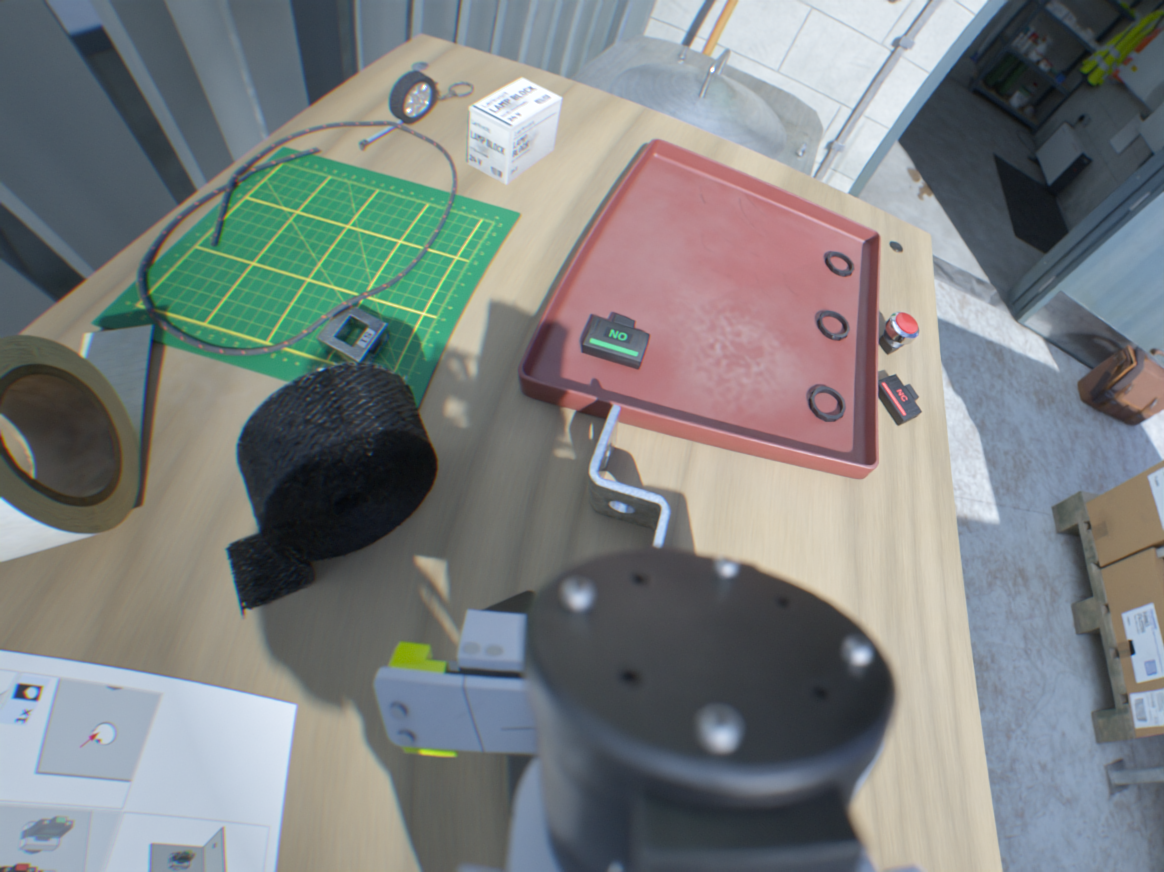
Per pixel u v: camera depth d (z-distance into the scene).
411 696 0.071
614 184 0.322
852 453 0.359
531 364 0.223
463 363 0.196
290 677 0.068
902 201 2.144
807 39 1.145
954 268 2.122
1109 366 2.148
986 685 1.223
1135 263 1.977
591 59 0.898
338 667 0.089
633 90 0.584
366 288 0.152
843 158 1.499
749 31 1.081
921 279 0.530
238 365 0.079
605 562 0.067
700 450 0.286
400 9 0.215
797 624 0.077
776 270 0.395
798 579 0.289
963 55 3.782
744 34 1.084
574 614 0.051
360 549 0.119
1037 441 1.895
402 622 0.125
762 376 0.339
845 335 0.405
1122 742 1.399
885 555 0.339
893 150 2.348
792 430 0.335
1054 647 1.436
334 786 0.064
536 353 0.228
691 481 0.273
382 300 0.160
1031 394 2.026
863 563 0.325
